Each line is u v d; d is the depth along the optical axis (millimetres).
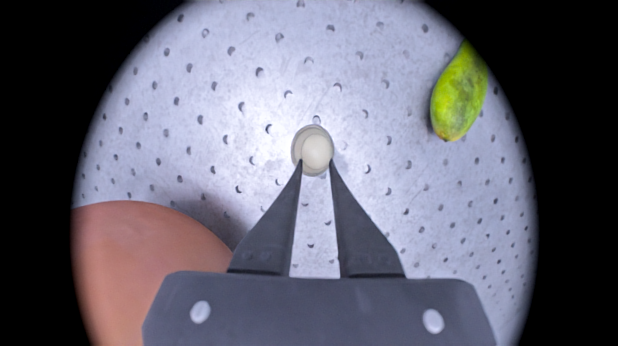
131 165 249
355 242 73
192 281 53
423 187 267
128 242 116
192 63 194
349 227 81
